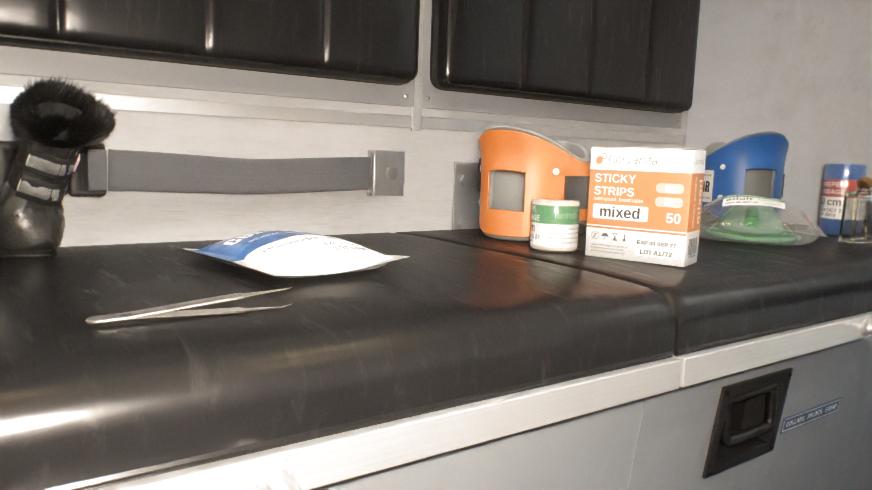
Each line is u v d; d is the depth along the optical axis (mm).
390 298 458
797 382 711
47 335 343
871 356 807
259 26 846
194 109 853
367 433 367
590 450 533
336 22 904
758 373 658
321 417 358
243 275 519
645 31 1253
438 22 1020
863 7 1146
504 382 431
